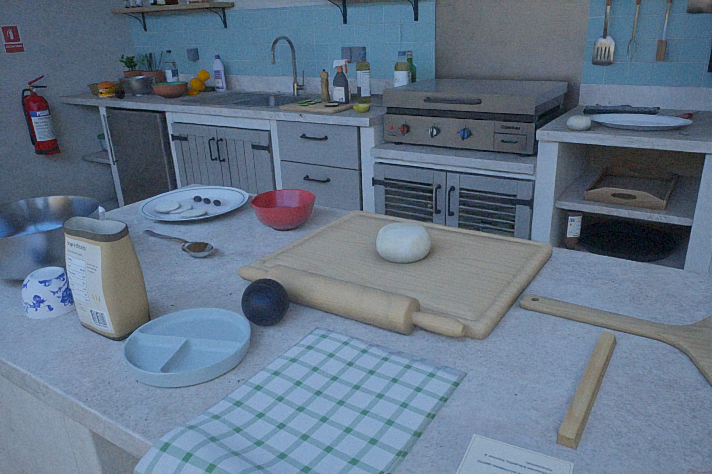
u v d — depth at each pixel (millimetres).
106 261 779
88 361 786
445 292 891
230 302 935
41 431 926
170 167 3587
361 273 970
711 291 904
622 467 566
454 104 2417
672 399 661
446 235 1121
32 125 3732
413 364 735
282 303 832
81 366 775
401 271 971
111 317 807
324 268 995
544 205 2309
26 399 915
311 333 823
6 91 3675
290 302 927
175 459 573
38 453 971
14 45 3663
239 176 3240
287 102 3469
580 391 658
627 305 873
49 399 751
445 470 572
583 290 925
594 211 2235
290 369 738
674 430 612
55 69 3914
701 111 2419
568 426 604
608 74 2602
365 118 2605
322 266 1004
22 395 919
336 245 1094
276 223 1205
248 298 824
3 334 866
